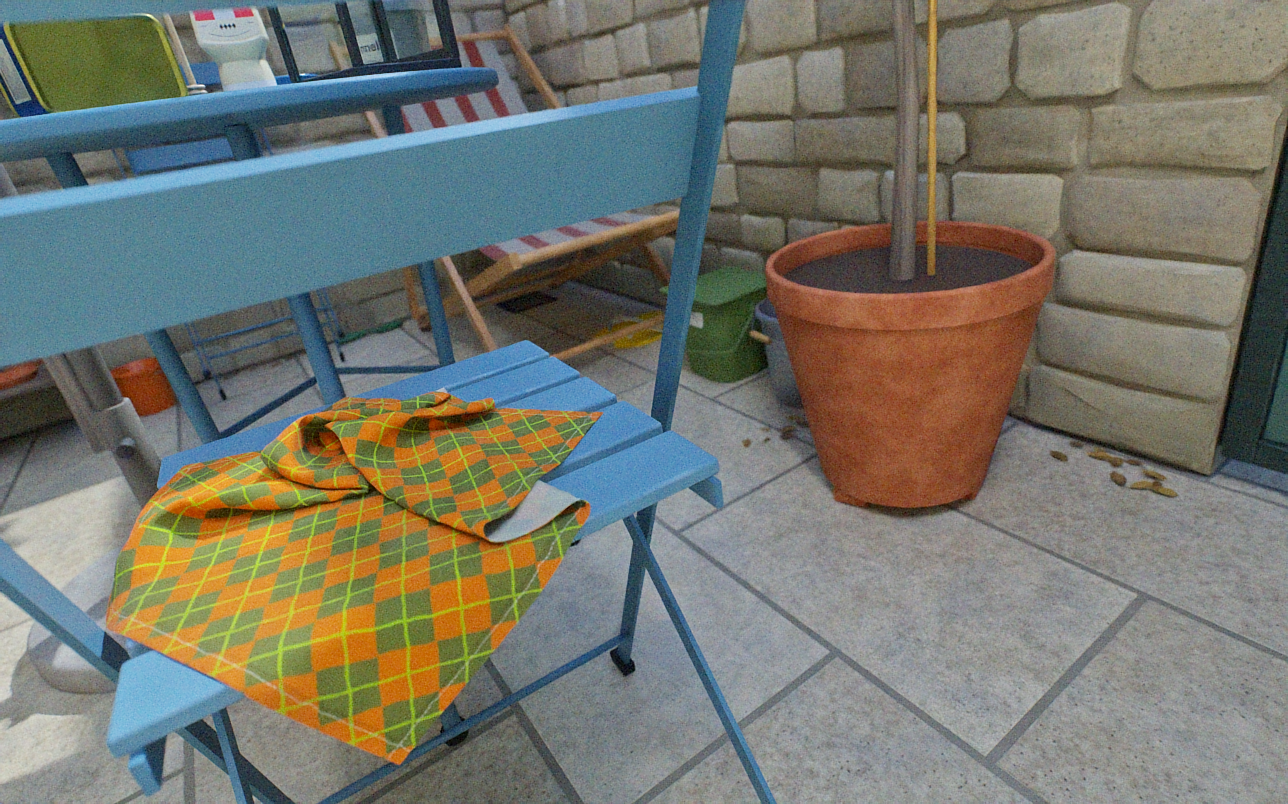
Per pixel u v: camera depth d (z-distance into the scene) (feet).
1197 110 3.053
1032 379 4.156
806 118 4.972
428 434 1.695
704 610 3.188
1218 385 3.367
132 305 0.915
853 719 2.551
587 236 5.190
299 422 1.624
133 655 1.166
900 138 3.170
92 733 3.015
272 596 1.220
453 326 7.931
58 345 0.898
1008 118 3.745
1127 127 3.299
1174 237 3.283
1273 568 2.930
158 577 1.318
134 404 6.573
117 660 1.290
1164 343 3.470
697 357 5.551
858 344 3.044
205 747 1.587
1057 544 3.247
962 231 3.803
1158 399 3.613
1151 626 2.740
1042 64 3.502
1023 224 3.879
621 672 2.917
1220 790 2.144
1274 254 2.986
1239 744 2.266
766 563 3.427
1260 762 2.206
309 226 0.978
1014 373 3.210
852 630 2.948
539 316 7.809
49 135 1.631
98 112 1.632
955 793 2.245
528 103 8.385
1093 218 3.557
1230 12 2.847
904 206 3.275
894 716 2.538
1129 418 3.742
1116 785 2.198
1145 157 3.284
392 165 0.988
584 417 1.714
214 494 1.445
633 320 6.885
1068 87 3.429
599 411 1.742
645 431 1.621
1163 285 3.381
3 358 0.873
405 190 1.024
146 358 6.827
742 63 5.307
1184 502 3.391
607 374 5.963
